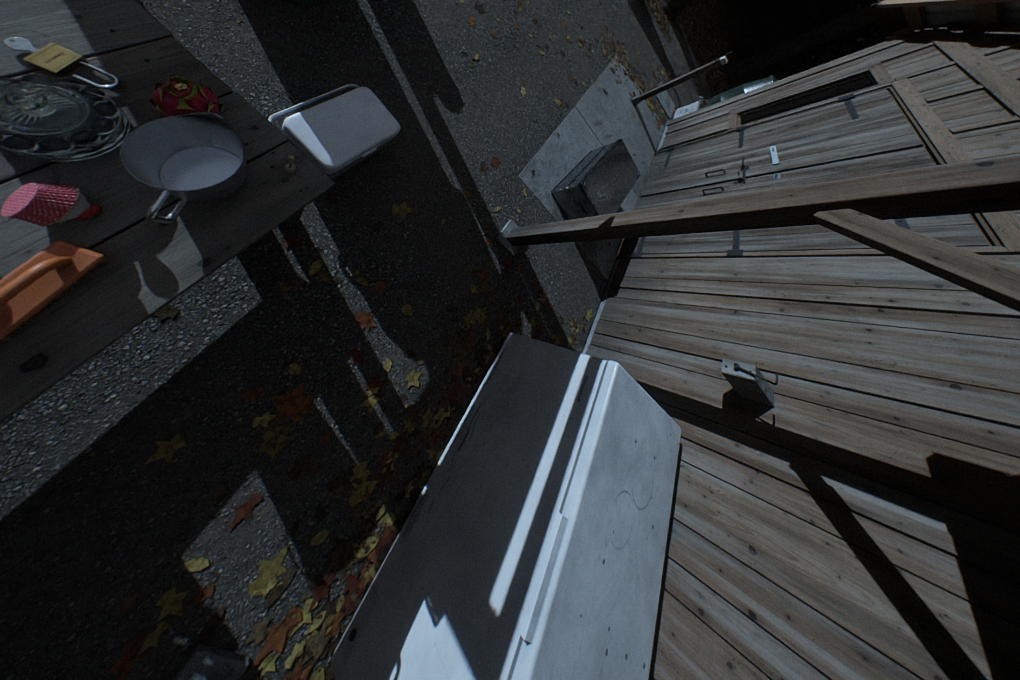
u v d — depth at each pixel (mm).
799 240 1843
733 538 1131
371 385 1325
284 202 686
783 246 1876
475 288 1759
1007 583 800
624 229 1299
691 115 3976
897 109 2135
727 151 2949
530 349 1578
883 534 958
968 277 553
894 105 2176
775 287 1720
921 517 941
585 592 884
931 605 836
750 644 952
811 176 2143
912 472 1010
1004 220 1338
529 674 739
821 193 834
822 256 1694
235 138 565
